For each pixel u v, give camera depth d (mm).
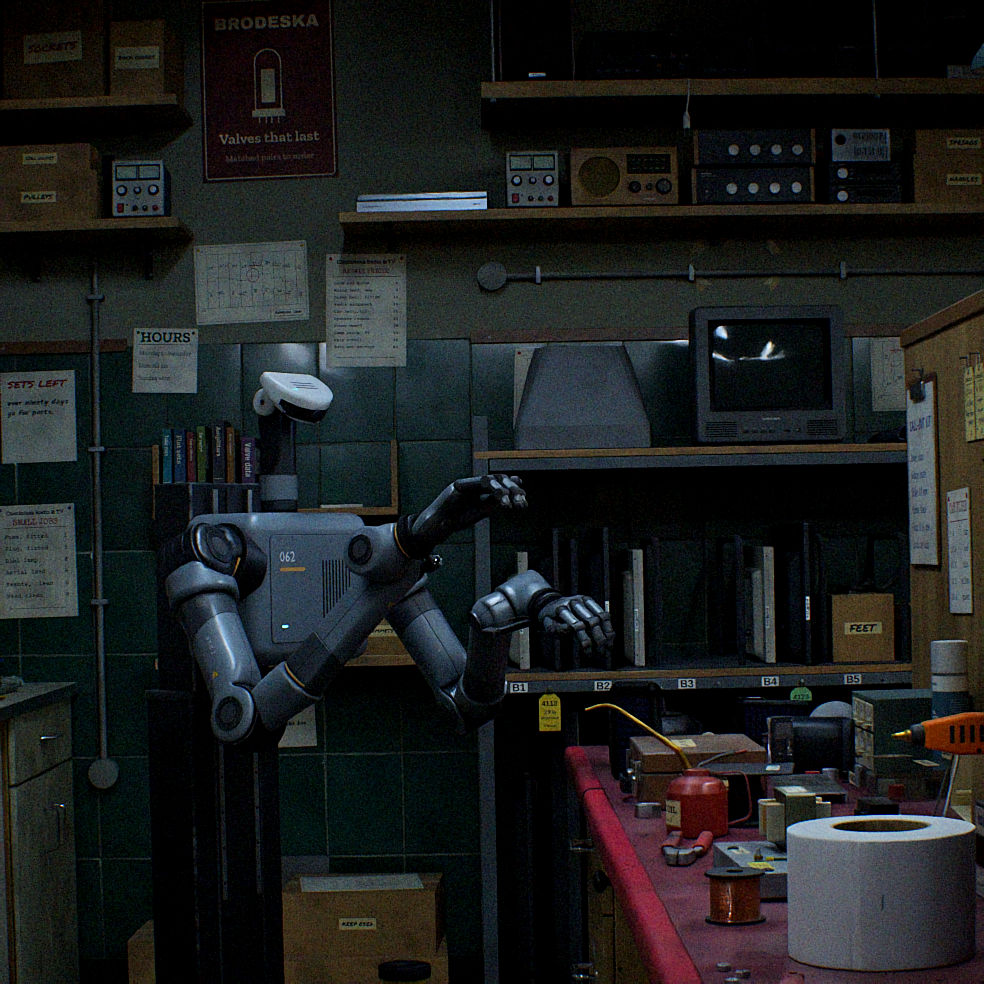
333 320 5624
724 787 2487
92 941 5585
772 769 2589
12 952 4857
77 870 5589
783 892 2011
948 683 3072
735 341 5174
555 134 5643
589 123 5619
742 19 5655
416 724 5605
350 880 5355
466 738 5606
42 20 5329
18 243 5588
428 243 5634
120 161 5380
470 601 5614
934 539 3434
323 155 5634
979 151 5415
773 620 5125
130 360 5620
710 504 5625
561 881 5128
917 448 3554
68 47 5324
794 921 1721
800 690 5002
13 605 5601
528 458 5049
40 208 5361
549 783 5221
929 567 3507
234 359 5623
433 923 5186
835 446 5032
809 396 5177
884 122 5626
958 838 1684
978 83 5284
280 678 3139
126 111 5414
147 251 5590
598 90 5275
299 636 3460
